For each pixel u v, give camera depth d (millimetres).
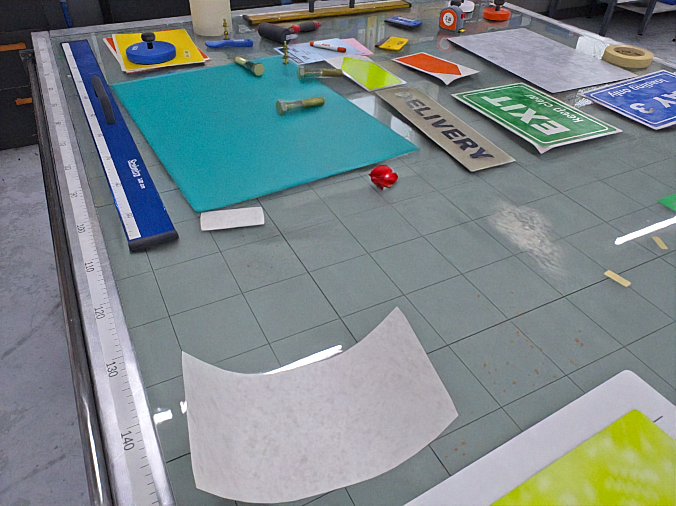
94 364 600
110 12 2705
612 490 494
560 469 507
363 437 530
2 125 2706
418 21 1683
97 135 1006
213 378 542
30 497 1366
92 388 685
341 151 1007
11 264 2079
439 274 750
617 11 5277
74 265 733
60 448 1475
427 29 1672
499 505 480
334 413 554
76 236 784
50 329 1818
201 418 483
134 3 2698
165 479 497
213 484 439
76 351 724
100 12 3210
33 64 1575
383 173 889
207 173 932
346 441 529
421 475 516
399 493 501
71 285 830
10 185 2527
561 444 530
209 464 451
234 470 471
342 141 1039
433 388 507
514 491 491
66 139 1021
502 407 579
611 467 510
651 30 4785
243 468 482
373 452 516
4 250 2146
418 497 485
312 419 548
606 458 518
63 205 846
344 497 497
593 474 505
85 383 684
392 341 572
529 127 1086
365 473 503
